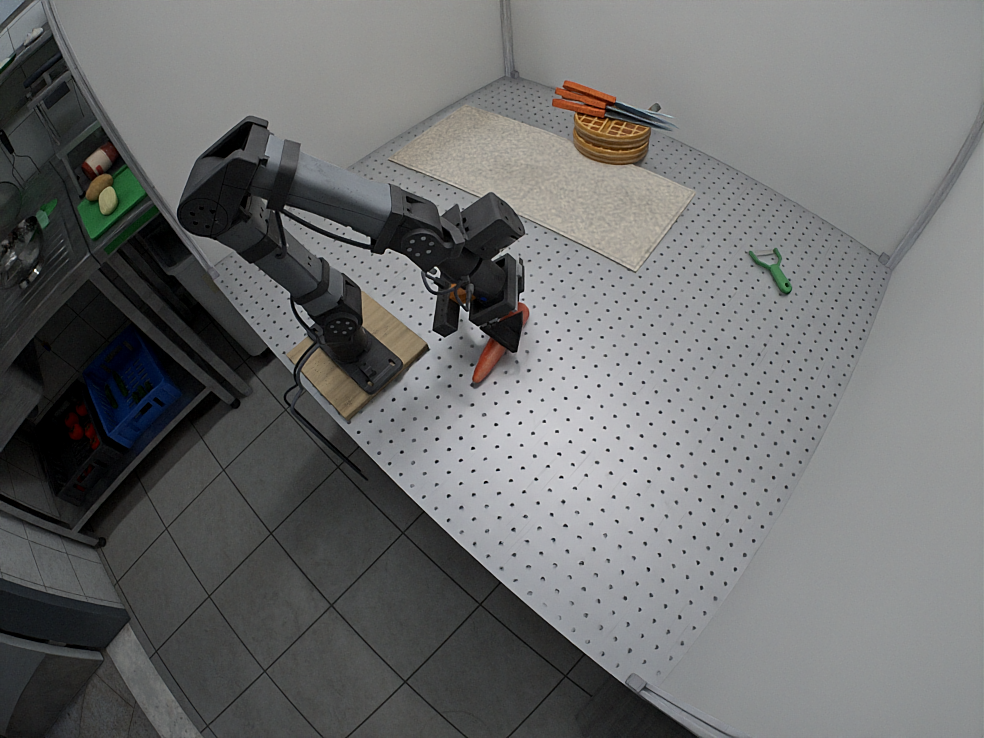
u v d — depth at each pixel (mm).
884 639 209
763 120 842
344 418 737
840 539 375
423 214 555
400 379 765
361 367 742
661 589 583
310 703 1182
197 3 559
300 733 1132
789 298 798
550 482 668
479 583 1356
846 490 439
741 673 358
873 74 595
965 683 112
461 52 1071
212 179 405
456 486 674
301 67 801
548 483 668
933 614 178
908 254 742
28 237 936
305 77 823
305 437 1625
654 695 464
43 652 909
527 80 1216
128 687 1159
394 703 1185
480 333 799
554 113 1118
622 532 626
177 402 1499
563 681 1198
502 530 639
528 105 1144
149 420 1443
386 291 857
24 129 930
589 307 811
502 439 705
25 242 1011
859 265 831
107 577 1359
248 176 415
